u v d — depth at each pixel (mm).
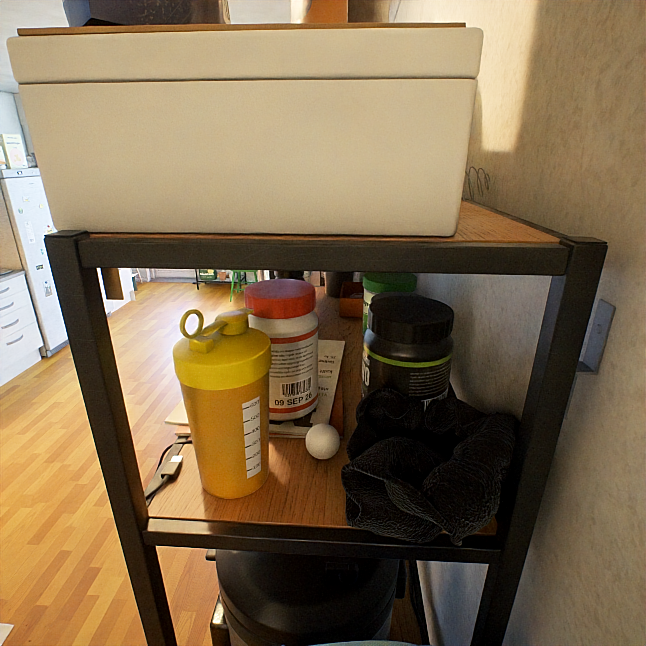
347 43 248
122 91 265
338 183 279
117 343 4403
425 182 276
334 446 461
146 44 254
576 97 331
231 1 1776
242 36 250
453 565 662
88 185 290
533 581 385
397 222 287
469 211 432
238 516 400
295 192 283
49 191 293
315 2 391
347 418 551
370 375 514
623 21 274
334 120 264
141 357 4097
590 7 313
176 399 3391
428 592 842
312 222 291
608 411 282
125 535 384
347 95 258
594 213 304
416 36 244
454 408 465
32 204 3735
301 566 561
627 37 270
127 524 379
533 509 343
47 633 1710
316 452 459
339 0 379
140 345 4358
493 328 511
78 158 283
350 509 367
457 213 284
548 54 380
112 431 339
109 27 255
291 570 556
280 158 275
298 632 502
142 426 3049
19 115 4347
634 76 262
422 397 494
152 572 410
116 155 281
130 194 291
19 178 3578
